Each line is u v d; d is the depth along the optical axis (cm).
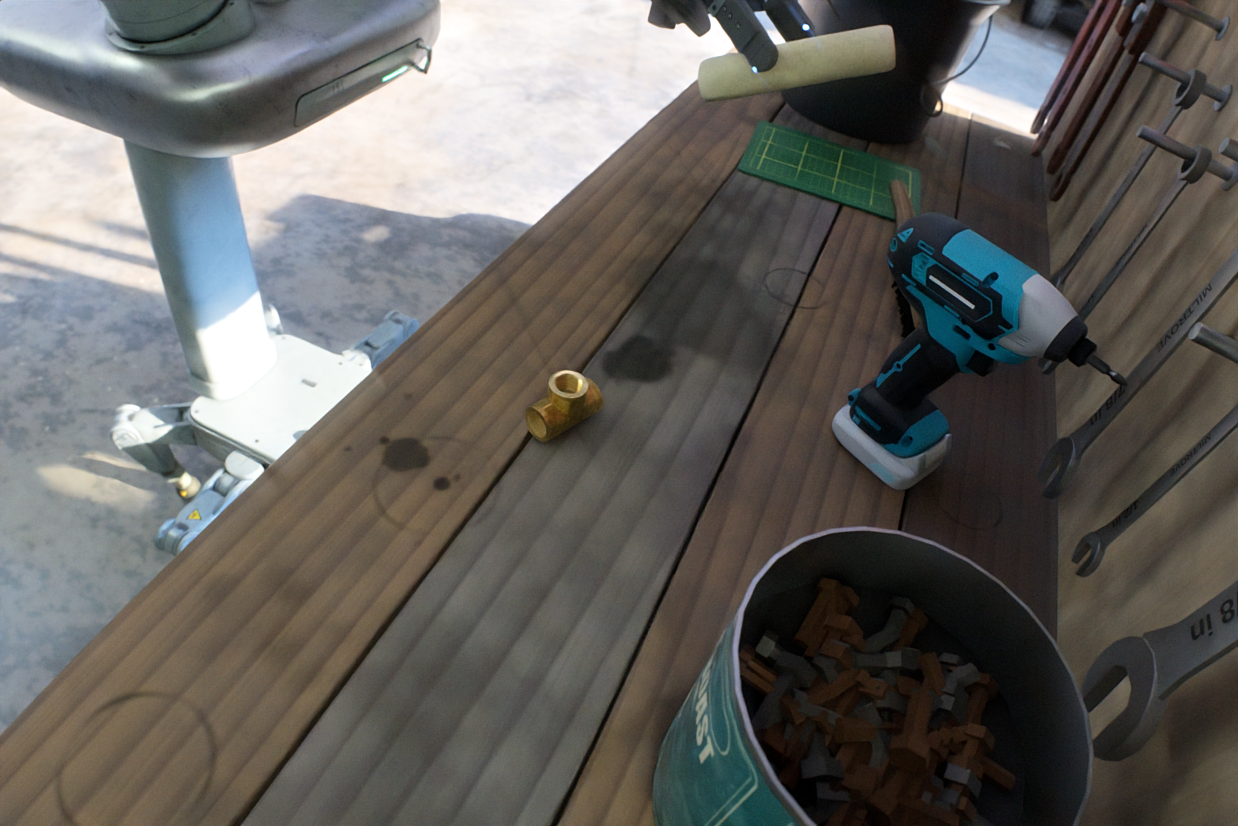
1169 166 62.9
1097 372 62.8
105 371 169.1
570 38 365.6
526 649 44.7
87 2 78.4
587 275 72.5
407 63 93.9
